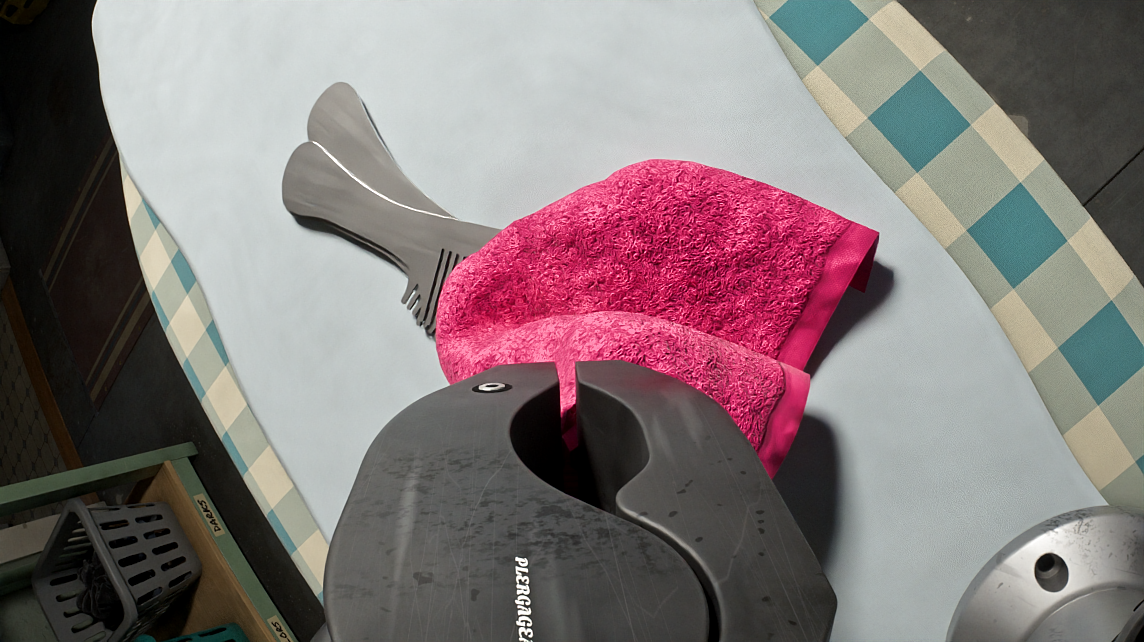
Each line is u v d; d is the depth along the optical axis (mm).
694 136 239
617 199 226
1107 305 191
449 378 241
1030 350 202
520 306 247
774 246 219
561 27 256
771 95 228
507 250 240
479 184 273
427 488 99
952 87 206
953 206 209
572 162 258
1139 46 833
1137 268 864
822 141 223
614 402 133
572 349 199
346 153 291
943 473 214
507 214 269
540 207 264
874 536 224
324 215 296
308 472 319
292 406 321
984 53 933
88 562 1511
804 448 232
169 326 359
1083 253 193
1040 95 905
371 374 301
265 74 318
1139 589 168
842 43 219
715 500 95
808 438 231
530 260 239
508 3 264
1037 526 198
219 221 335
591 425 145
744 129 232
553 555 84
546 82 259
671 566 81
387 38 288
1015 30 910
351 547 85
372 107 293
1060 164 902
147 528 1444
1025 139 200
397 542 86
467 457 107
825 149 223
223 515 1631
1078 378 196
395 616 73
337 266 305
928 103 210
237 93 327
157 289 362
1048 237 197
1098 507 190
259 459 335
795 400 206
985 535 209
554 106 259
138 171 364
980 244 207
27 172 2004
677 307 231
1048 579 190
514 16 264
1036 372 201
